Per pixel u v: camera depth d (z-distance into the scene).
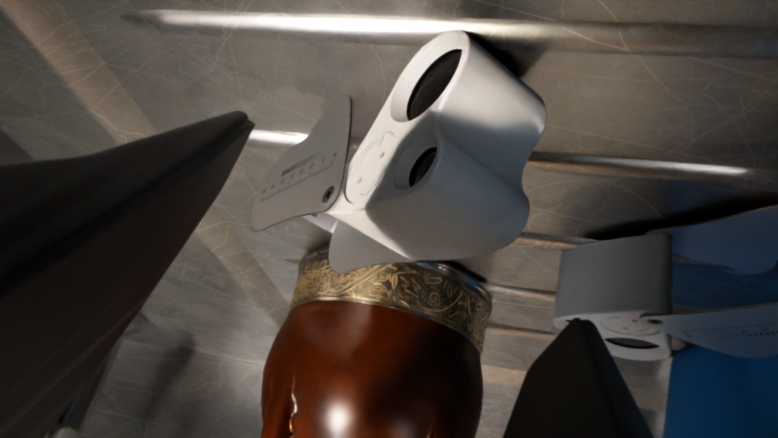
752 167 0.150
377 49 0.142
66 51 0.162
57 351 0.054
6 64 0.168
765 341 0.165
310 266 0.241
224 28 0.142
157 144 0.060
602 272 0.185
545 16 0.124
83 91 0.173
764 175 0.150
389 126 0.128
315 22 0.136
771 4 0.111
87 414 0.350
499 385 0.345
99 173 0.051
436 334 0.217
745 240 0.173
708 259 0.187
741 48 0.117
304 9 0.136
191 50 0.156
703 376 0.227
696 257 0.188
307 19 0.136
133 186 0.052
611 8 0.119
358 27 0.134
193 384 0.419
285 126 0.177
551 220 0.191
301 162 0.155
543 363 0.085
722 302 0.215
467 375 0.219
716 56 0.121
